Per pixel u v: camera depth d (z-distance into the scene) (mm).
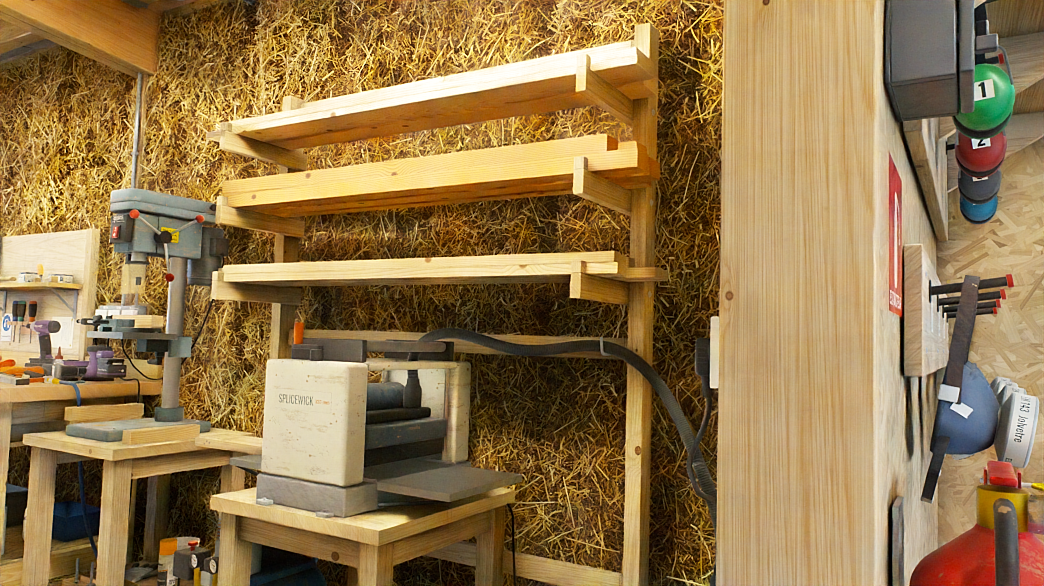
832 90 637
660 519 2077
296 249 2774
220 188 3063
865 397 607
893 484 775
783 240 649
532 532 2274
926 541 1293
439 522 1913
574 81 1912
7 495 3247
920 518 1156
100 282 3494
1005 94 887
